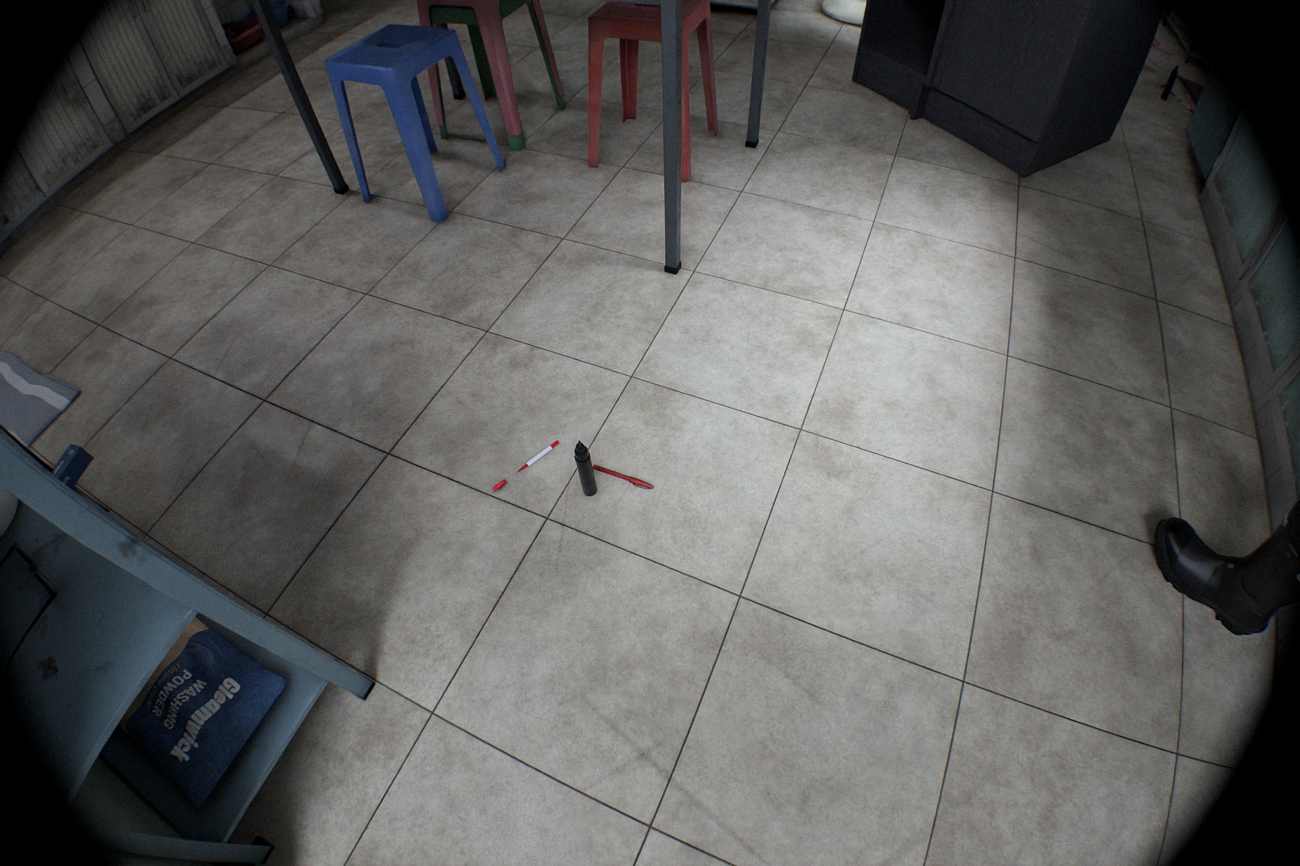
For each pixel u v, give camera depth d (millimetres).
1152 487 1137
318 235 1776
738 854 831
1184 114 2101
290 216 1853
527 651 1024
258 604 1091
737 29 2546
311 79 2521
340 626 1062
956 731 909
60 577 634
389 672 1011
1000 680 949
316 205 1878
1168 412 1243
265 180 2007
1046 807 829
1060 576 1045
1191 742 849
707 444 1256
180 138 2307
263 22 1443
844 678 971
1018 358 1355
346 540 1164
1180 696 898
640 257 1625
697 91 2187
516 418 1322
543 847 848
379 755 931
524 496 1204
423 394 1376
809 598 1054
